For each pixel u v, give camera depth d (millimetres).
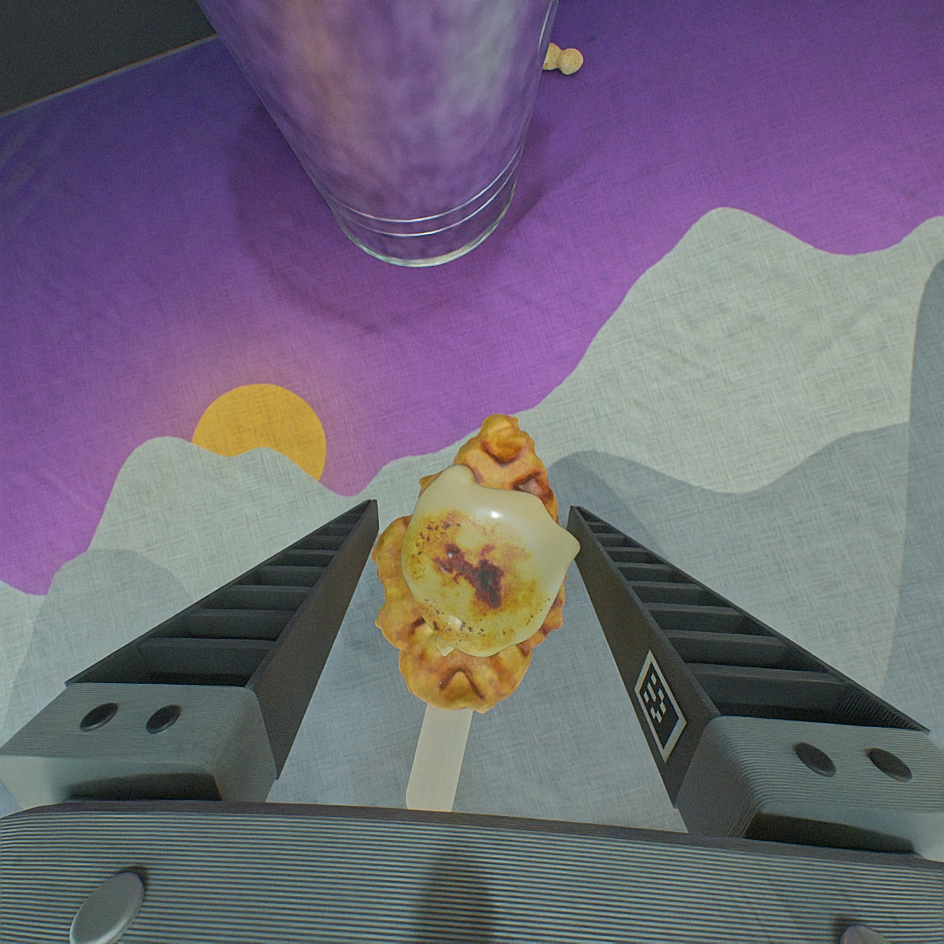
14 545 382
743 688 73
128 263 389
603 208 358
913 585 325
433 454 358
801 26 354
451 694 134
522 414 354
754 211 349
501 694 129
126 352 384
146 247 388
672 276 351
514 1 185
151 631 80
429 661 133
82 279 391
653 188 356
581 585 343
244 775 66
